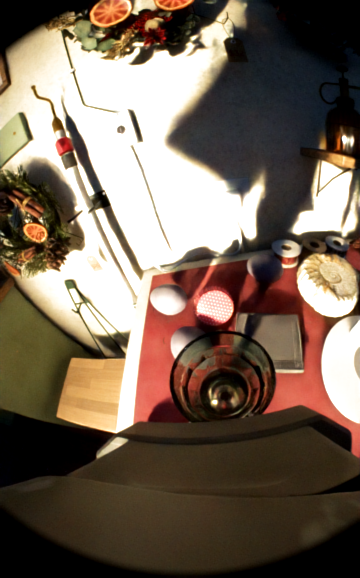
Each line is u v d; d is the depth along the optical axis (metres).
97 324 0.698
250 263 0.333
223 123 0.238
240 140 0.260
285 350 0.224
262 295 0.323
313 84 0.145
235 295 0.338
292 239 0.421
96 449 0.633
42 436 0.656
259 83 0.171
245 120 0.230
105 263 0.466
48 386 0.544
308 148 0.232
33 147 0.219
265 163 0.289
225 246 0.440
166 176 0.314
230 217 0.382
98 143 0.250
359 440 0.101
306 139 0.238
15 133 0.171
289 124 0.223
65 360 0.698
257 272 0.318
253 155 0.280
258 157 0.282
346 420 0.130
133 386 0.245
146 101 0.203
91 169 0.286
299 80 0.148
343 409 0.134
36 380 0.495
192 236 0.418
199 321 0.313
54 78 0.125
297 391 0.188
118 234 0.404
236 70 0.157
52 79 0.125
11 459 0.451
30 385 0.457
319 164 0.271
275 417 0.058
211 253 0.441
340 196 0.317
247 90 0.185
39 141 0.215
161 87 0.185
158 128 0.244
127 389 0.242
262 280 0.320
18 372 0.424
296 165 0.284
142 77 0.167
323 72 0.116
